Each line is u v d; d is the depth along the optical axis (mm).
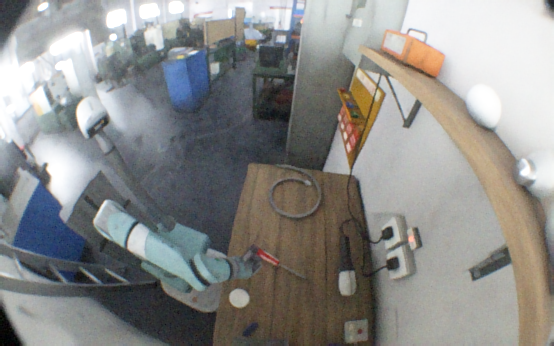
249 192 786
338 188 848
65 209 253
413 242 391
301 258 620
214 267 339
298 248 645
